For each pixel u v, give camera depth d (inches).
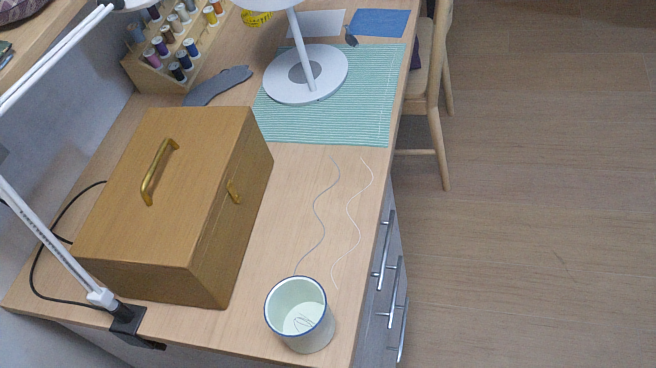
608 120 67.97
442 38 46.49
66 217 36.90
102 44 41.13
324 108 38.17
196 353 33.84
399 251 48.48
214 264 27.42
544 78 75.40
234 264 29.86
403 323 45.10
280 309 27.10
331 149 35.46
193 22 46.38
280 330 26.89
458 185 66.60
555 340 51.79
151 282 27.56
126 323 29.79
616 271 54.87
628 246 56.34
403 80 38.37
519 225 61.00
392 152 34.77
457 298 56.95
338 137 35.95
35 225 23.41
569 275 55.77
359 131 35.88
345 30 44.03
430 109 54.13
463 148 70.32
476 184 66.09
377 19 44.02
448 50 84.06
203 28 48.03
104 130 42.05
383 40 41.99
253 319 28.51
